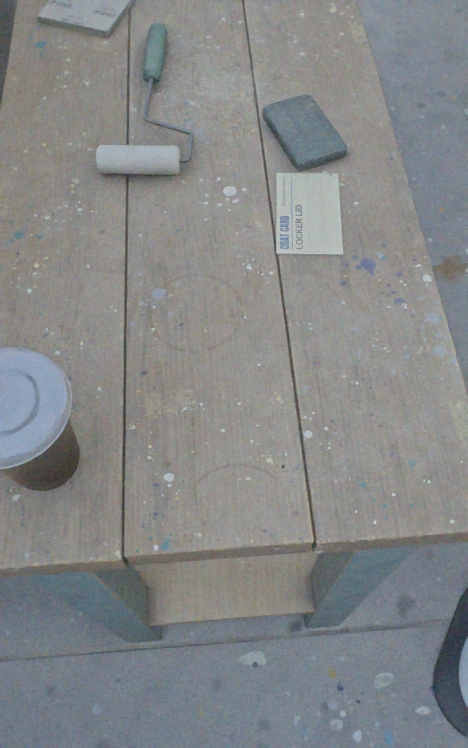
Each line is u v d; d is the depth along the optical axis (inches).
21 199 30.38
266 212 29.72
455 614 53.90
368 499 22.97
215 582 47.50
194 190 30.46
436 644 53.16
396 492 23.08
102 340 26.47
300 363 25.74
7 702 51.55
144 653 53.17
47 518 22.86
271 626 54.04
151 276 28.01
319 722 50.53
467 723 49.67
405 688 51.60
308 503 23.03
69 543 22.41
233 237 29.02
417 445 23.95
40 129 32.72
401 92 86.70
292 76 34.36
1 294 27.69
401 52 90.84
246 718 50.74
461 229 74.85
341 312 26.91
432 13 95.15
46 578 29.29
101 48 35.86
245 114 33.00
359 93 33.61
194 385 25.36
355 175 30.74
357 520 22.60
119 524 22.73
